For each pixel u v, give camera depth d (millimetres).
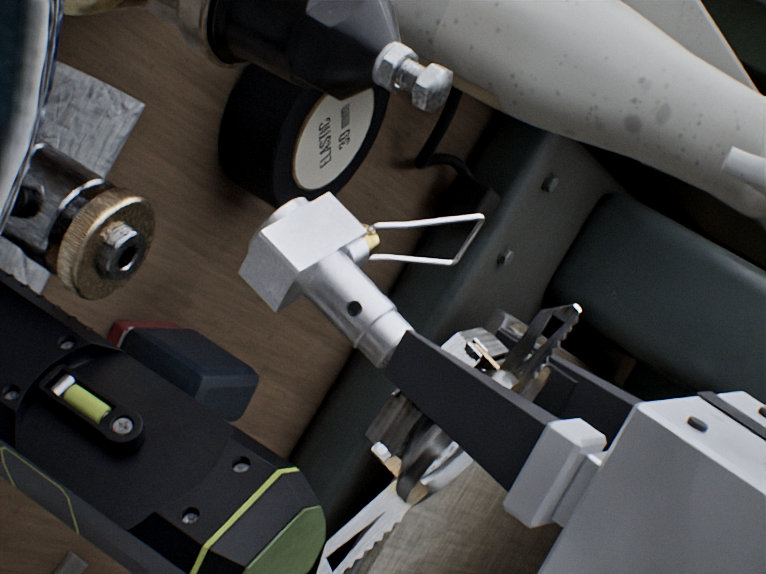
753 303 1073
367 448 1034
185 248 865
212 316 913
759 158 724
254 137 830
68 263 682
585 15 764
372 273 1026
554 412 640
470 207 1017
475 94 788
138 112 785
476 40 769
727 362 1071
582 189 1094
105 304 835
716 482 537
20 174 457
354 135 871
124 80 768
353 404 1038
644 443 546
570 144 1051
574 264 1113
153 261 849
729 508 535
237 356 951
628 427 549
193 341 859
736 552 534
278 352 983
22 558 880
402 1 783
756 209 756
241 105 831
